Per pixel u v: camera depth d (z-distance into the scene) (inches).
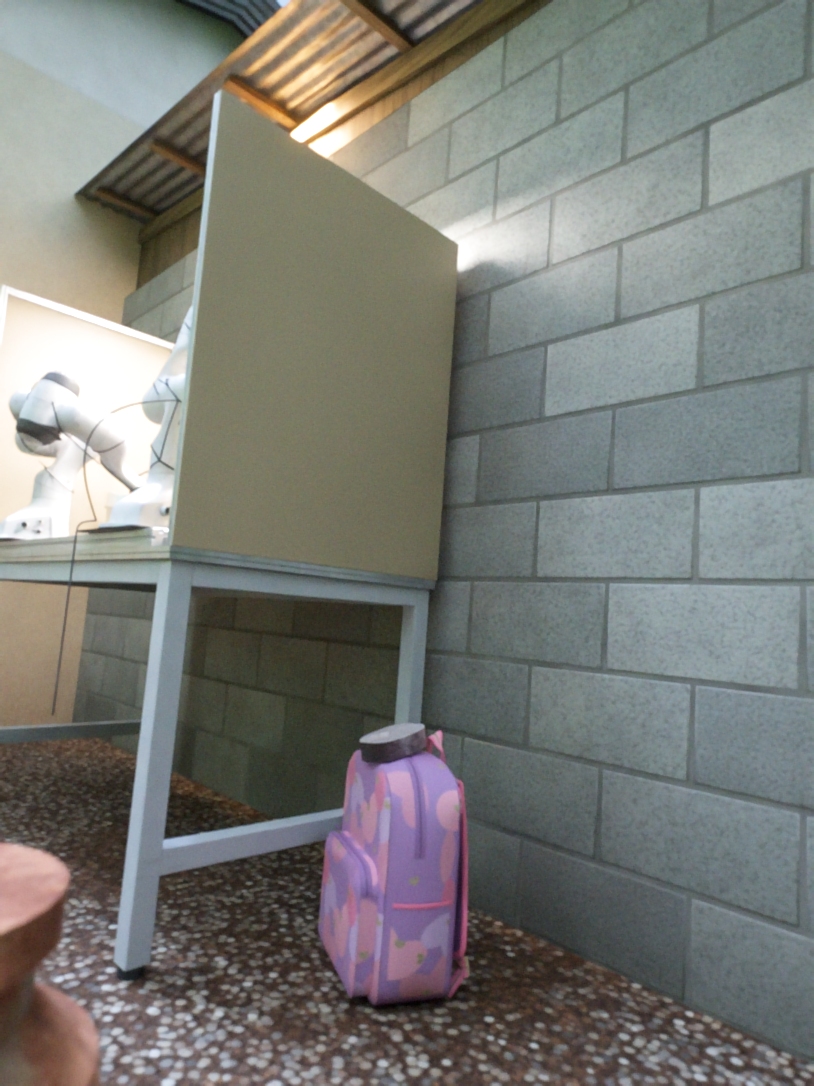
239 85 109.89
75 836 81.62
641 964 56.49
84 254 155.24
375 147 97.64
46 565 73.51
